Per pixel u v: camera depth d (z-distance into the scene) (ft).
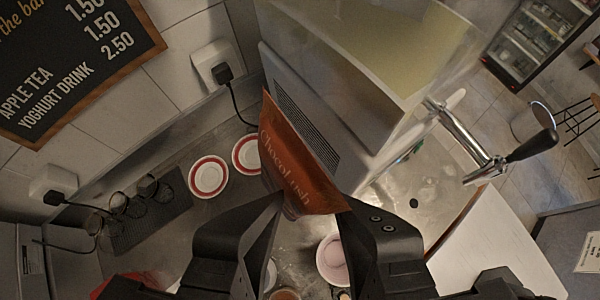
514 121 4.768
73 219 1.347
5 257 0.574
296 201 0.408
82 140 1.038
